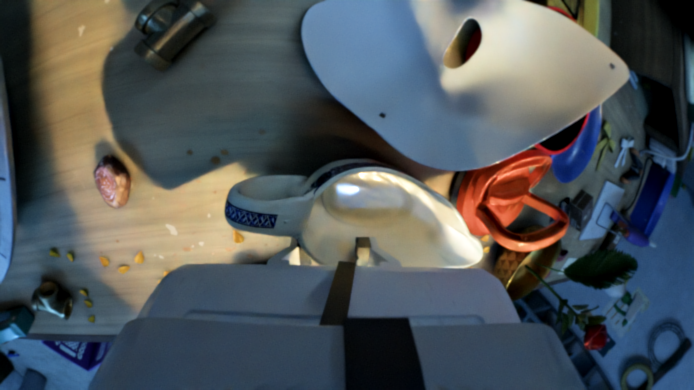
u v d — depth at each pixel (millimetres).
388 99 134
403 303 115
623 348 900
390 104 133
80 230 173
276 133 171
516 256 267
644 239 243
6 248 99
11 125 88
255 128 165
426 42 114
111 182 143
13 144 99
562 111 82
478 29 117
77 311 228
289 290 124
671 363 436
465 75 114
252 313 114
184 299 120
